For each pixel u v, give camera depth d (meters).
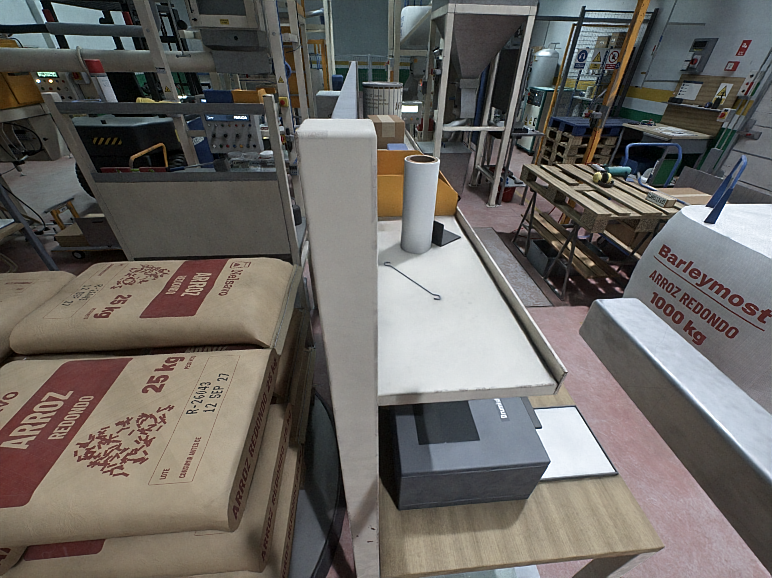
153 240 1.668
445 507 0.680
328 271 0.198
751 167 3.556
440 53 3.704
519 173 5.625
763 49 3.467
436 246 0.604
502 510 0.677
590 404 1.902
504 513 0.673
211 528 0.609
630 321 0.122
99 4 3.657
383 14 15.371
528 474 0.619
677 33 4.384
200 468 0.627
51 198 4.331
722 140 3.888
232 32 2.978
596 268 2.577
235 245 1.723
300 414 1.390
